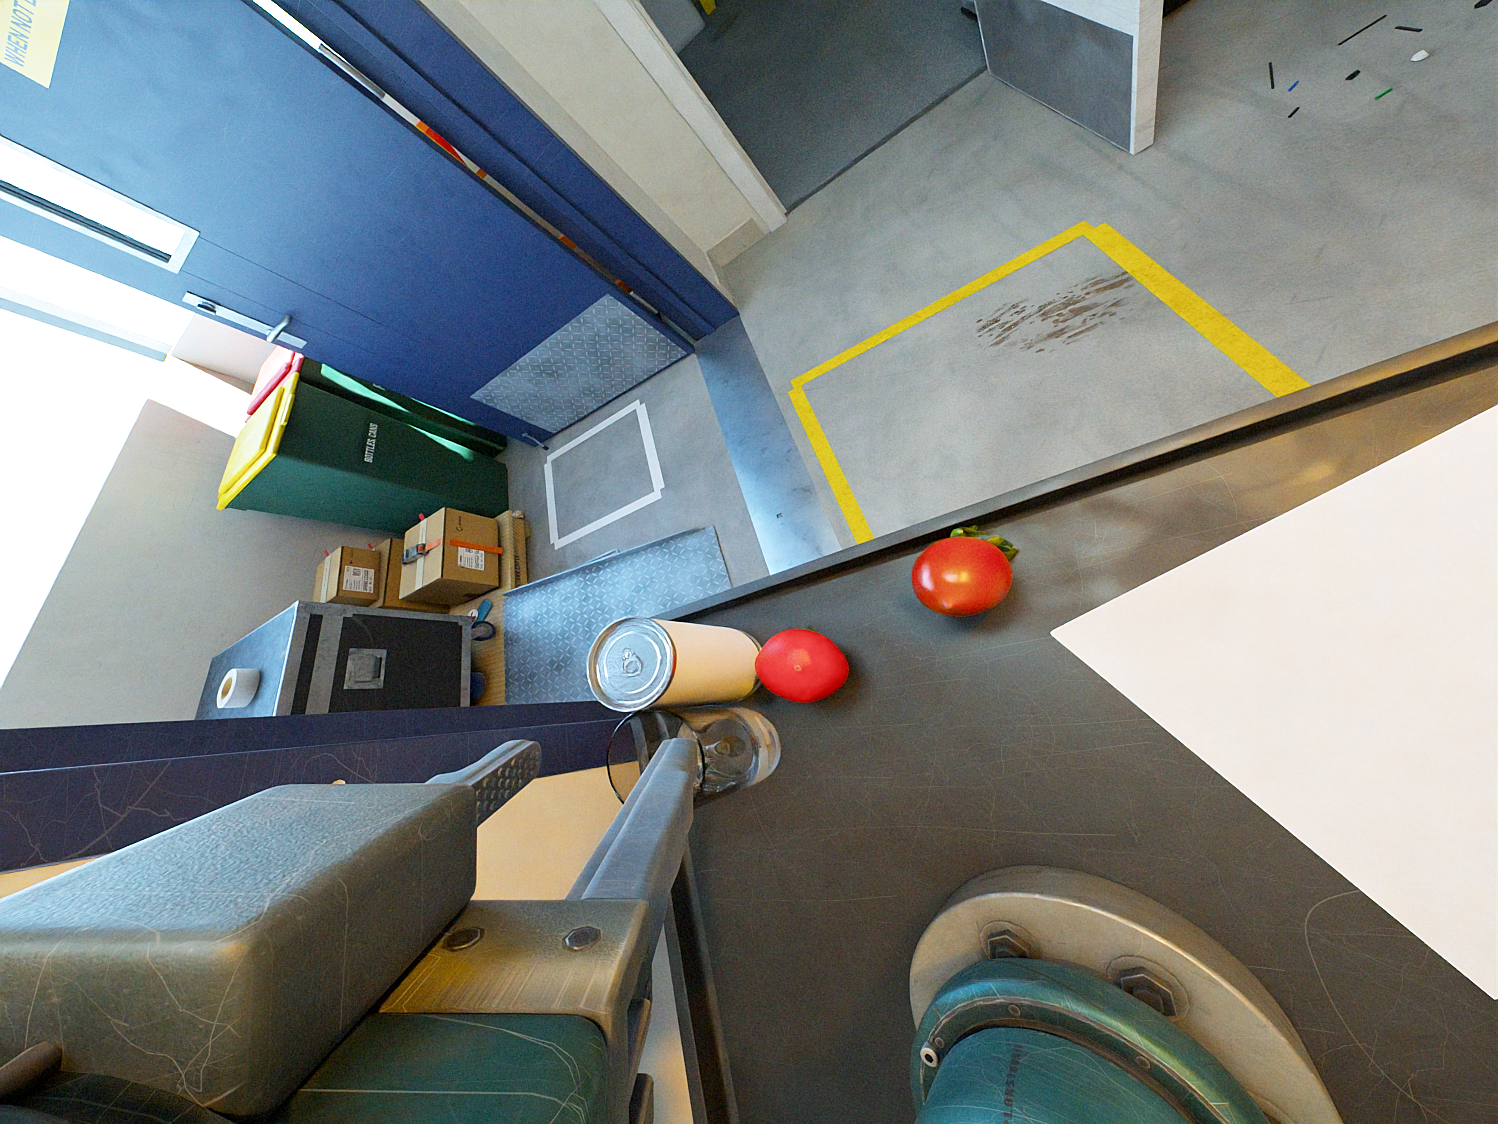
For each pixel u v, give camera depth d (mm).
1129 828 260
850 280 1649
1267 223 1046
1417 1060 195
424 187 1293
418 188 1294
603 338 1849
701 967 357
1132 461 290
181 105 1079
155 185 1212
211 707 1590
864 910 315
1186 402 1029
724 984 349
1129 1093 156
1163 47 1293
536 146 1292
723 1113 318
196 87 1055
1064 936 227
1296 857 227
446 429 2378
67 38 965
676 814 119
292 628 1399
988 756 304
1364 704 229
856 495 1390
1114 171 1264
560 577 1855
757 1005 333
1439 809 209
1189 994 201
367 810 66
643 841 105
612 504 1989
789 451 1564
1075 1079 158
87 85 1031
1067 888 242
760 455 1625
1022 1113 148
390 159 1225
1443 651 221
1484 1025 189
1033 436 1176
